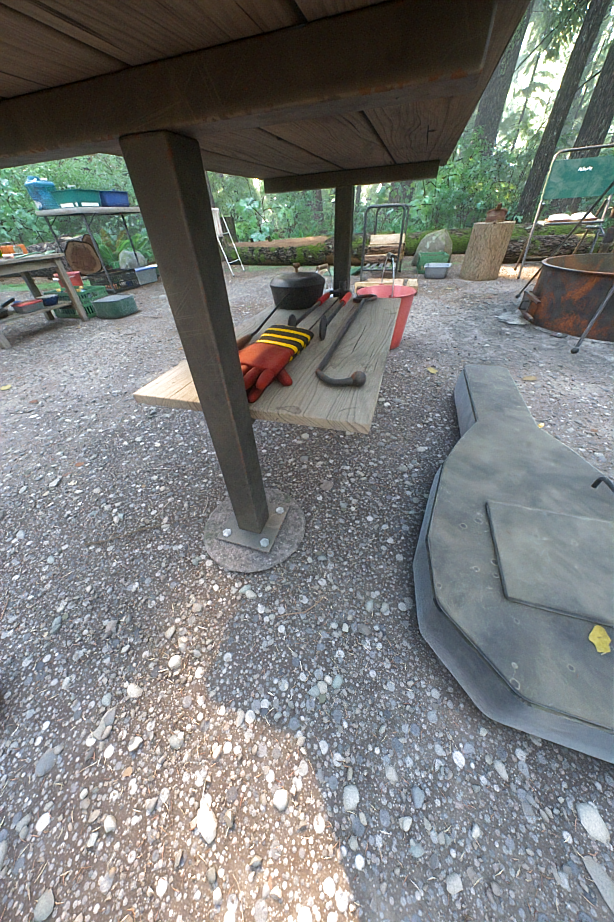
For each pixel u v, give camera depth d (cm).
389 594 58.7
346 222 105.2
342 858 35.0
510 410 83.4
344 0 19.6
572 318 157.5
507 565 46.5
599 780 38.4
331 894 33.0
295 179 102.4
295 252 435.6
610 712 33.7
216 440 52.9
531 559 47.0
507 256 354.1
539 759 40.1
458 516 56.0
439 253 347.4
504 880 33.3
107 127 29.0
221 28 21.5
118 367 161.2
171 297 37.9
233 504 64.8
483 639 40.0
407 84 21.7
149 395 60.2
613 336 149.1
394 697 46.2
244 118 26.1
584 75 1055.9
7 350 195.8
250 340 81.6
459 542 51.7
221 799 39.0
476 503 58.2
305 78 23.0
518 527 51.8
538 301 164.4
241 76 24.0
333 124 46.7
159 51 23.9
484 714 43.8
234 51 23.2
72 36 21.3
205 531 71.7
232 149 58.6
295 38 21.9
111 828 37.5
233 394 47.0
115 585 63.1
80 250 477.2
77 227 622.4
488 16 18.9
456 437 96.4
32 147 32.2
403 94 23.1
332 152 68.1
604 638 39.2
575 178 255.2
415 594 54.8
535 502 57.6
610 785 38.0
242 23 21.2
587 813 36.3
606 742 34.2
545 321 170.1
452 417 105.6
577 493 58.8
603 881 32.7
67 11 18.8
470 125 1228.1
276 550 66.5
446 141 64.7
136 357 171.9
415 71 21.2
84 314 241.8
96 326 233.4
